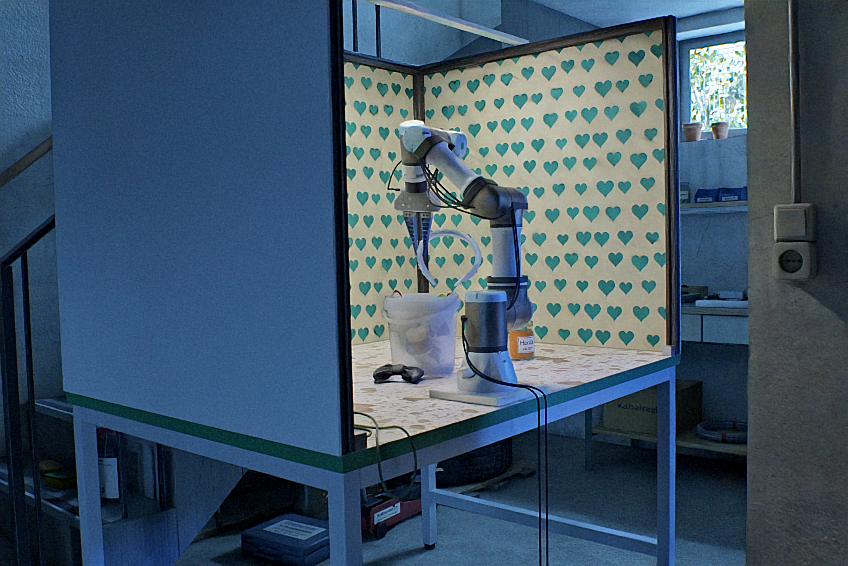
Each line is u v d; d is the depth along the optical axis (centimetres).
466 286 272.9
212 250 144.0
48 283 294.3
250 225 136.4
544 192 250.8
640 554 274.3
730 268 379.6
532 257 255.0
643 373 206.5
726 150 377.7
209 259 144.8
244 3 134.5
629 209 232.3
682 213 375.5
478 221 268.1
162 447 226.6
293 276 129.7
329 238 123.7
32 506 234.2
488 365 166.5
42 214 292.1
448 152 174.7
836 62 133.5
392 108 272.4
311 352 127.8
